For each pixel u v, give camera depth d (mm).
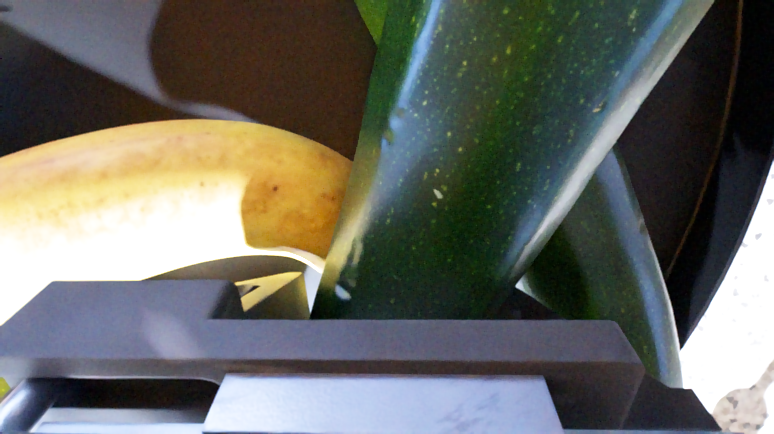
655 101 139
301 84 140
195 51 139
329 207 108
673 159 141
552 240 99
